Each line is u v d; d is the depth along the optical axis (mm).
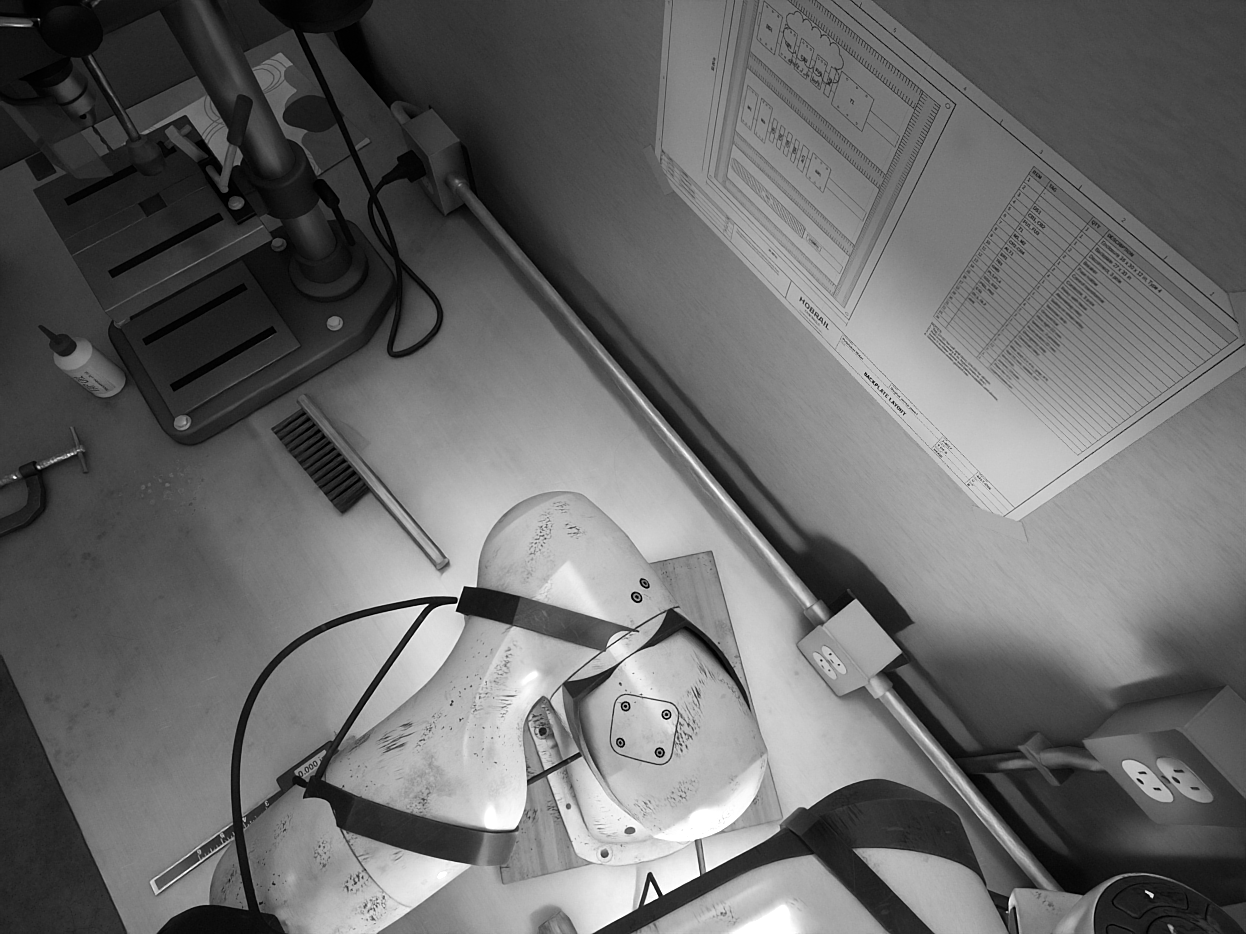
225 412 989
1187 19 320
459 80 1044
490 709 511
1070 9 355
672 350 966
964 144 442
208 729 878
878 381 642
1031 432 529
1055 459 524
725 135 624
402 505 975
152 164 680
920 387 600
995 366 521
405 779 496
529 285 1093
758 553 888
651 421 943
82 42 596
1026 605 649
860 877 398
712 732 499
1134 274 402
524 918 810
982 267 482
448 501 977
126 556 951
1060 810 807
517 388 1034
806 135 546
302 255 1003
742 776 497
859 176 526
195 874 825
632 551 563
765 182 615
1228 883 636
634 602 529
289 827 498
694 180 700
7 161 2175
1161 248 382
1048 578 605
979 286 493
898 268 545
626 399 1029
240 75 762
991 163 435
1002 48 392
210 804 850
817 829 421
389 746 511
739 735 507
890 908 384
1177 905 345
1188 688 545
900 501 722
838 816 423
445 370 1044
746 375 836
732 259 724
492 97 983
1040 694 711
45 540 958
